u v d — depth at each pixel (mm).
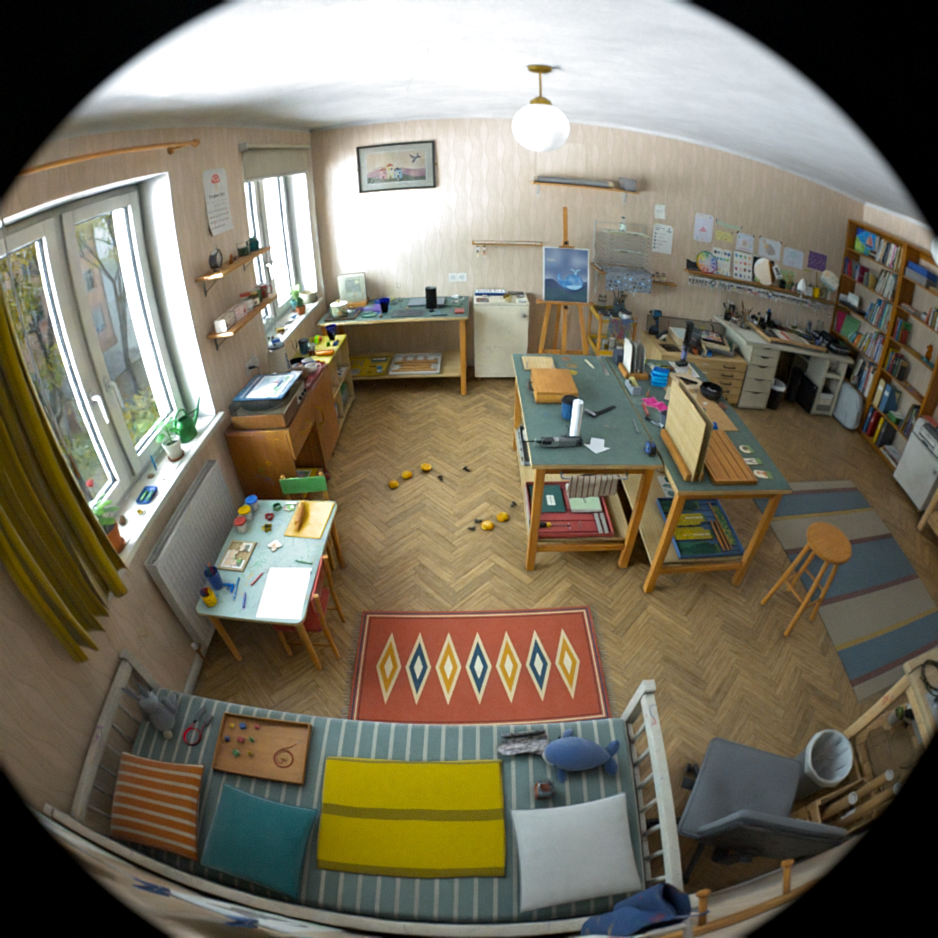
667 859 966
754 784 1236
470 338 4706
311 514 2441
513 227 3983
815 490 3178
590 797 1319
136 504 1885
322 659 2272
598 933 579
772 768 1265
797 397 4375
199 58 797
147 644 1751
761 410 4208
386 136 3431
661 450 2312
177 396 2341
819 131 1263
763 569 2602
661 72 1218
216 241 2258
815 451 3633
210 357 2388
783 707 1844
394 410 4200
